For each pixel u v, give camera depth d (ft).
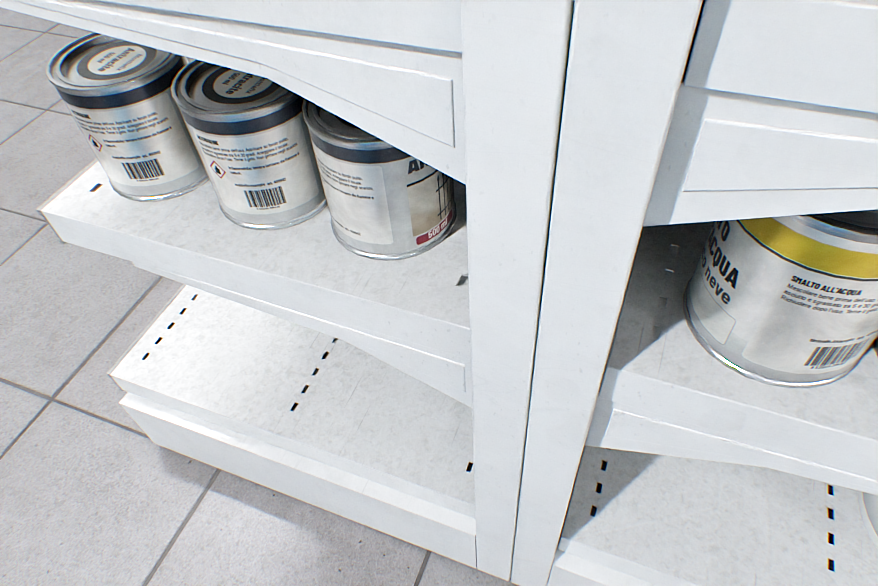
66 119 4.563
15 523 2.569
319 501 2.448
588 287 0.985
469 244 1.016
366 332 1.480
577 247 0.931
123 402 2.480
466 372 1.443
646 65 0.690
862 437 1.084
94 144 1.509
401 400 2.281
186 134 1.545
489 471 1.640
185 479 2.654
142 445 2.772
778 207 0.832
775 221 0.944
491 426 1.450
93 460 2.737
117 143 1.479
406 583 2.331
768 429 1.163
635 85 0.712
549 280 1.007
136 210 1.595
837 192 0.786
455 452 2.134
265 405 2.299
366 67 0.910
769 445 1.198
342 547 2.431
